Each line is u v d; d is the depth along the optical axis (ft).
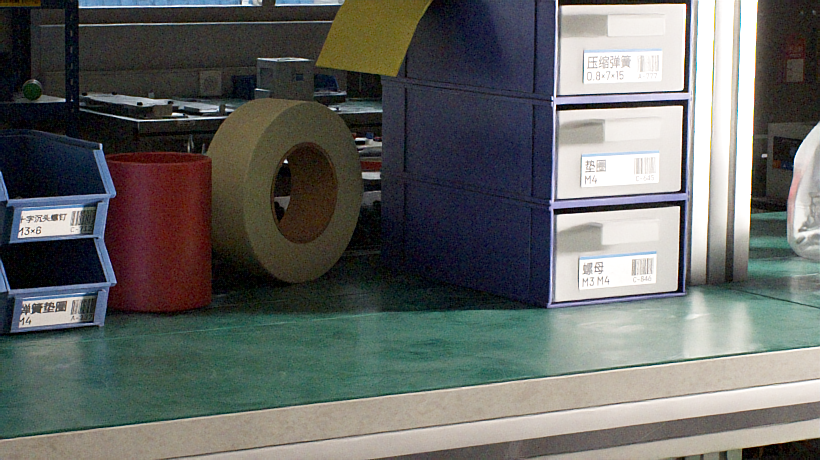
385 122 6.070
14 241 5.010
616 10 5.856
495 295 5.672
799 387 5.053
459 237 5.800
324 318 5.320
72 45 23.505
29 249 5.469
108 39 25.304
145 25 25.516
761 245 6.602
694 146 5.827
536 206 5.496
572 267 6.084
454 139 5.793
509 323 5.284
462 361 4.826
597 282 5.559
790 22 16.665
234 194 5.652
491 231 5.676
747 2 5.860
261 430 4.362
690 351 4.970
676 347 5.014
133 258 5.353
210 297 5.475
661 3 5.699
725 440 4.959
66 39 23.463
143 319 5.276
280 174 17.633
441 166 5.851
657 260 5.774
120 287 5.377
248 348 4.940
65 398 4.410
